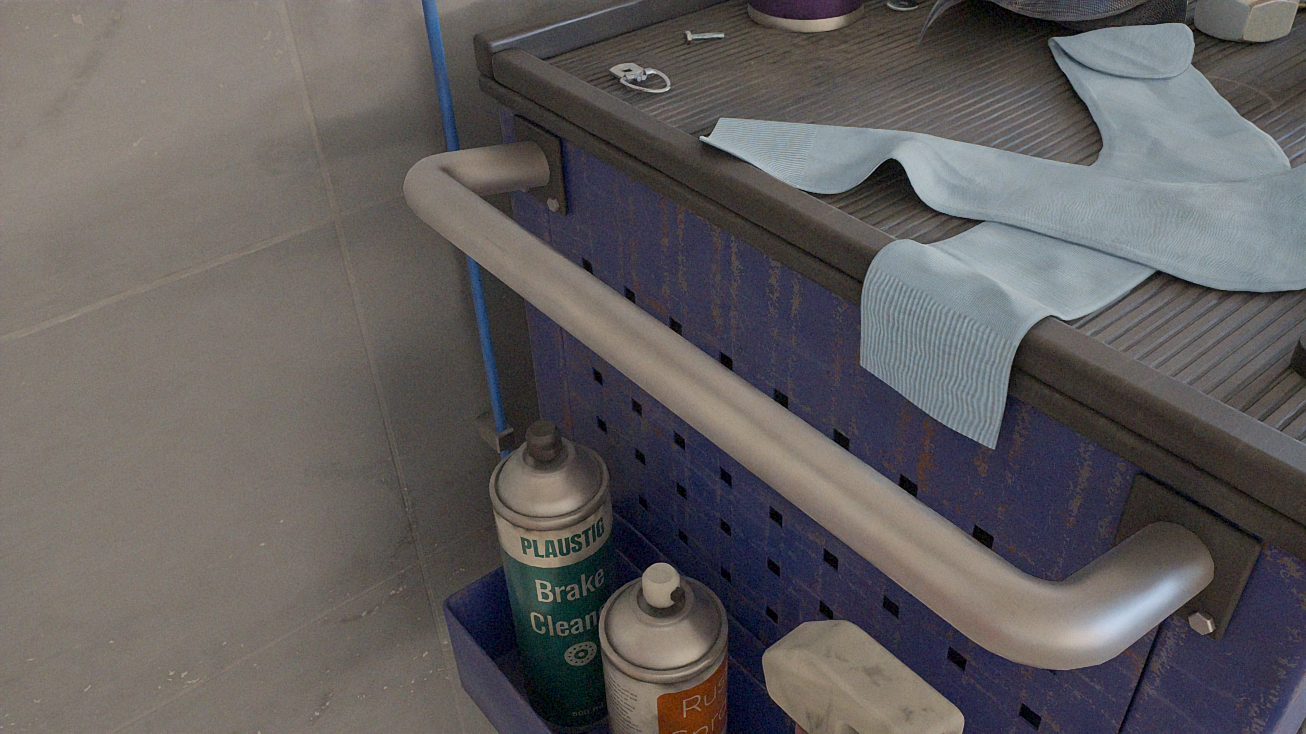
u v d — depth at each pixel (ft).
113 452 2.042
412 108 2.107
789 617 1.888
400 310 2.313
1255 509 1.033
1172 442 1.074
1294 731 1.282
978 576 1.016
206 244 1.968
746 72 1.866
